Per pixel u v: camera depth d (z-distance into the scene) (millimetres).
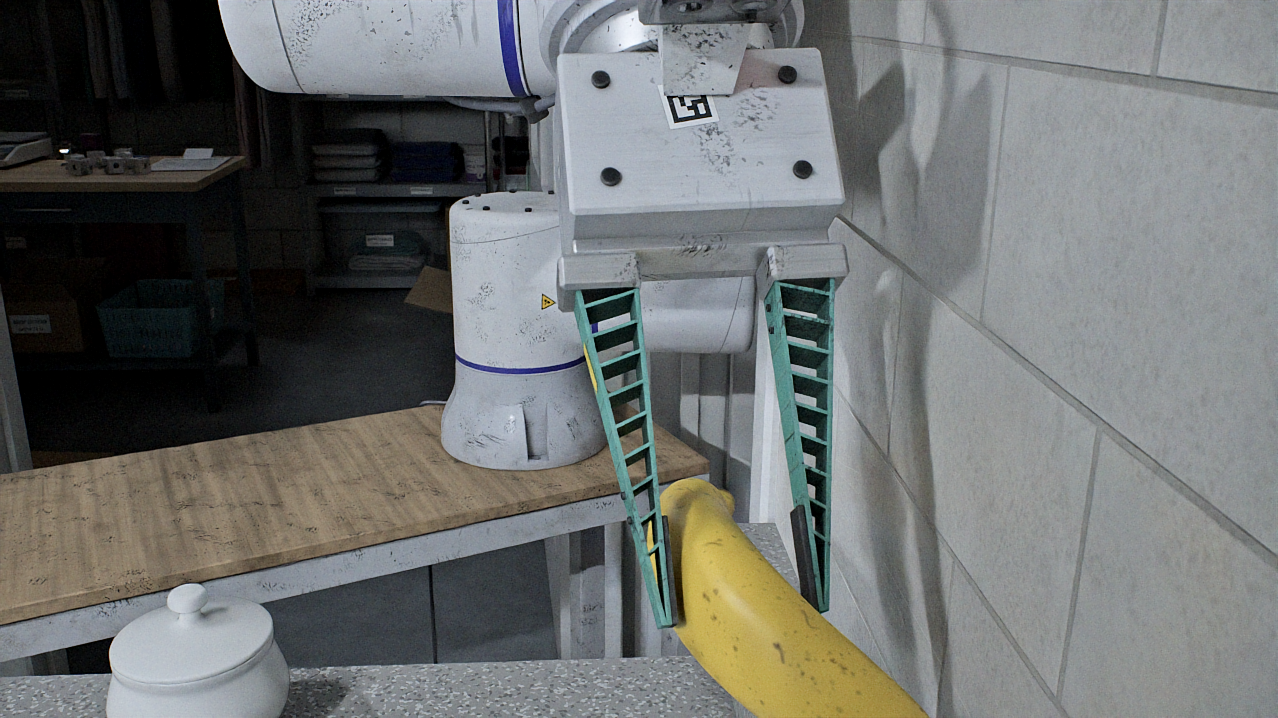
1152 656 227
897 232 398
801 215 348
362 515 1113
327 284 4897
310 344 4243
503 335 1192
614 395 336
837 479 491
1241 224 195
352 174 4803
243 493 1160
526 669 653
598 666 656
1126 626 238
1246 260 194
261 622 570
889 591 413
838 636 304
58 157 3700
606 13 360
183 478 1194
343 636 2319
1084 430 256
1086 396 255
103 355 3553
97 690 629
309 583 1068
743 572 317
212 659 537
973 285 324
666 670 653
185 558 1026
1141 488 231
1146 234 227
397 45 510
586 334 342
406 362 4046
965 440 332
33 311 3517
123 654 541
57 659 1968
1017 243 292
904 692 297
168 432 3383
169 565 1013
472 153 4879
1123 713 239
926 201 365
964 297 332
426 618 2389
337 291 5000
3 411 1804
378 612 2410
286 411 3562
